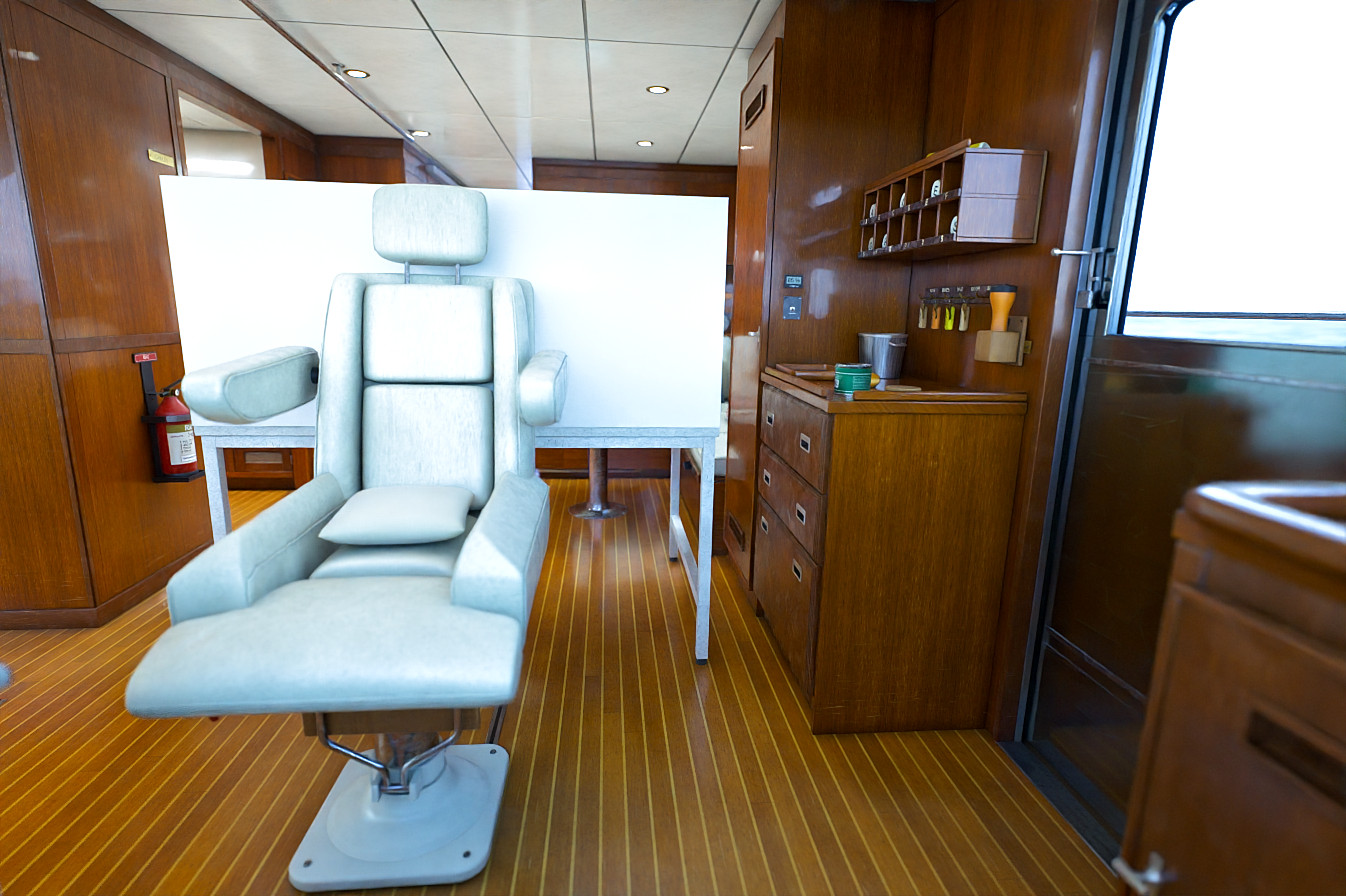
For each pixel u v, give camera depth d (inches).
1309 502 29.09
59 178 86.01
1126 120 57.80
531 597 51.49
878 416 65.36
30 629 91.43
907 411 65.19
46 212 84.01
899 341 85.18
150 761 66.10
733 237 188.62
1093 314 61.54
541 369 53.17
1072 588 64.25
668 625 95.99
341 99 131.70
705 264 74.80
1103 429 60.28
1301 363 43.31
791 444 77.35
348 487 62.03
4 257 82.29
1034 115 65.53
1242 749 26.07
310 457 157.46
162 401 102.27
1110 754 59.35
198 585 44.08
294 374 59.35
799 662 74.10
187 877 53.07
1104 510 60.15
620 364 76.19
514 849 56.23
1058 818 61.06
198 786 62.84
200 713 40.34
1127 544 57.52
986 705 73.16
